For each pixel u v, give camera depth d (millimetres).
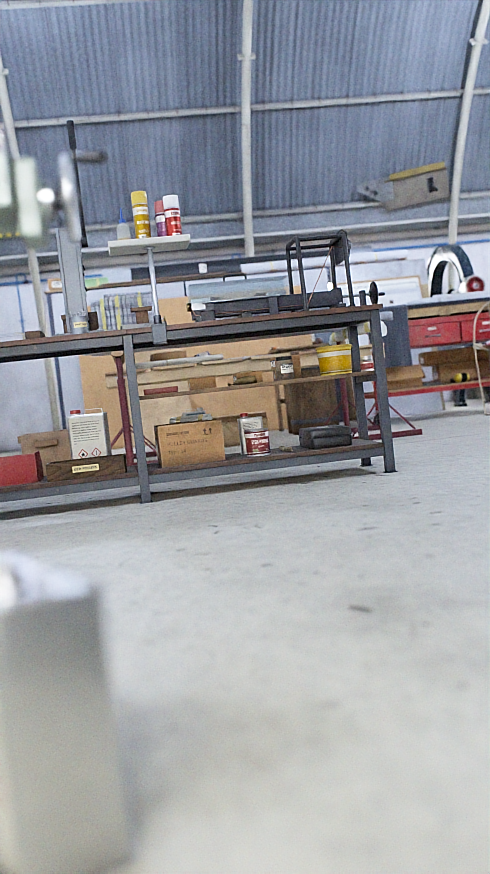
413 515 2608
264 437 3806
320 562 2081
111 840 815
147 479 3666
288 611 1665
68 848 794
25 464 3705
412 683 1209
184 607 1787
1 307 10091
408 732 1047
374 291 3942
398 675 1247
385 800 887
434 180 9886
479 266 10779
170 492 3972
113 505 3711
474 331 7251
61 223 9556
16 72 8513
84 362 8348
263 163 9566
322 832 837
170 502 3595
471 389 10618
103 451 3865
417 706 1125
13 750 770
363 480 3617
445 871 750
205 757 1040
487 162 9989
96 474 3658
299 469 4372
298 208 9850
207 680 1317
